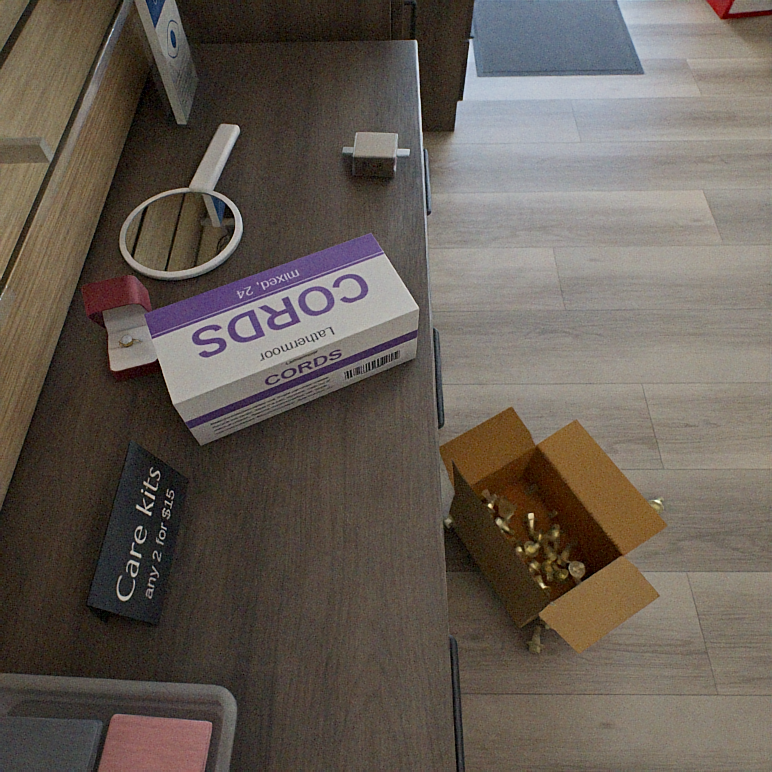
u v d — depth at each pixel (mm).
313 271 541
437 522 502
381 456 534
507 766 1080
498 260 1698
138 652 455
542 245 1724
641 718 1114
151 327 513
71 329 613
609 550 1146
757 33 2248
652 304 1606
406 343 555
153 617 459
